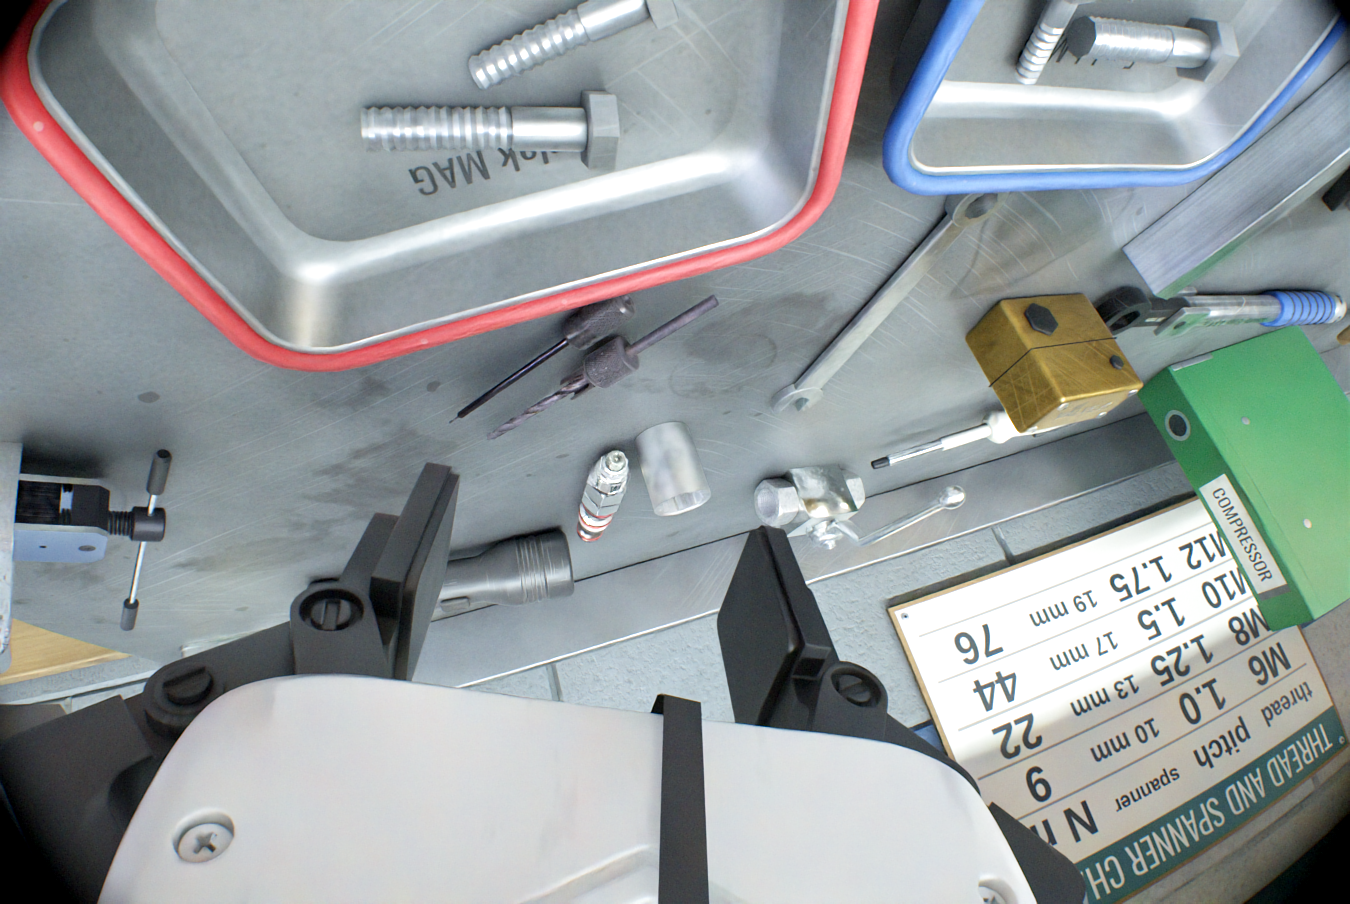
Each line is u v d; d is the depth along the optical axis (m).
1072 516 0.658
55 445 0.221
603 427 0.343
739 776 0.076
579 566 0.548
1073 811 0.527
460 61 0.142
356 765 0.064
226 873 0.051
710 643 0.586
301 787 0.060
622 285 0.186
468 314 0.181
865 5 0.129
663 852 0.062
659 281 0.189
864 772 0.081
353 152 0.153
